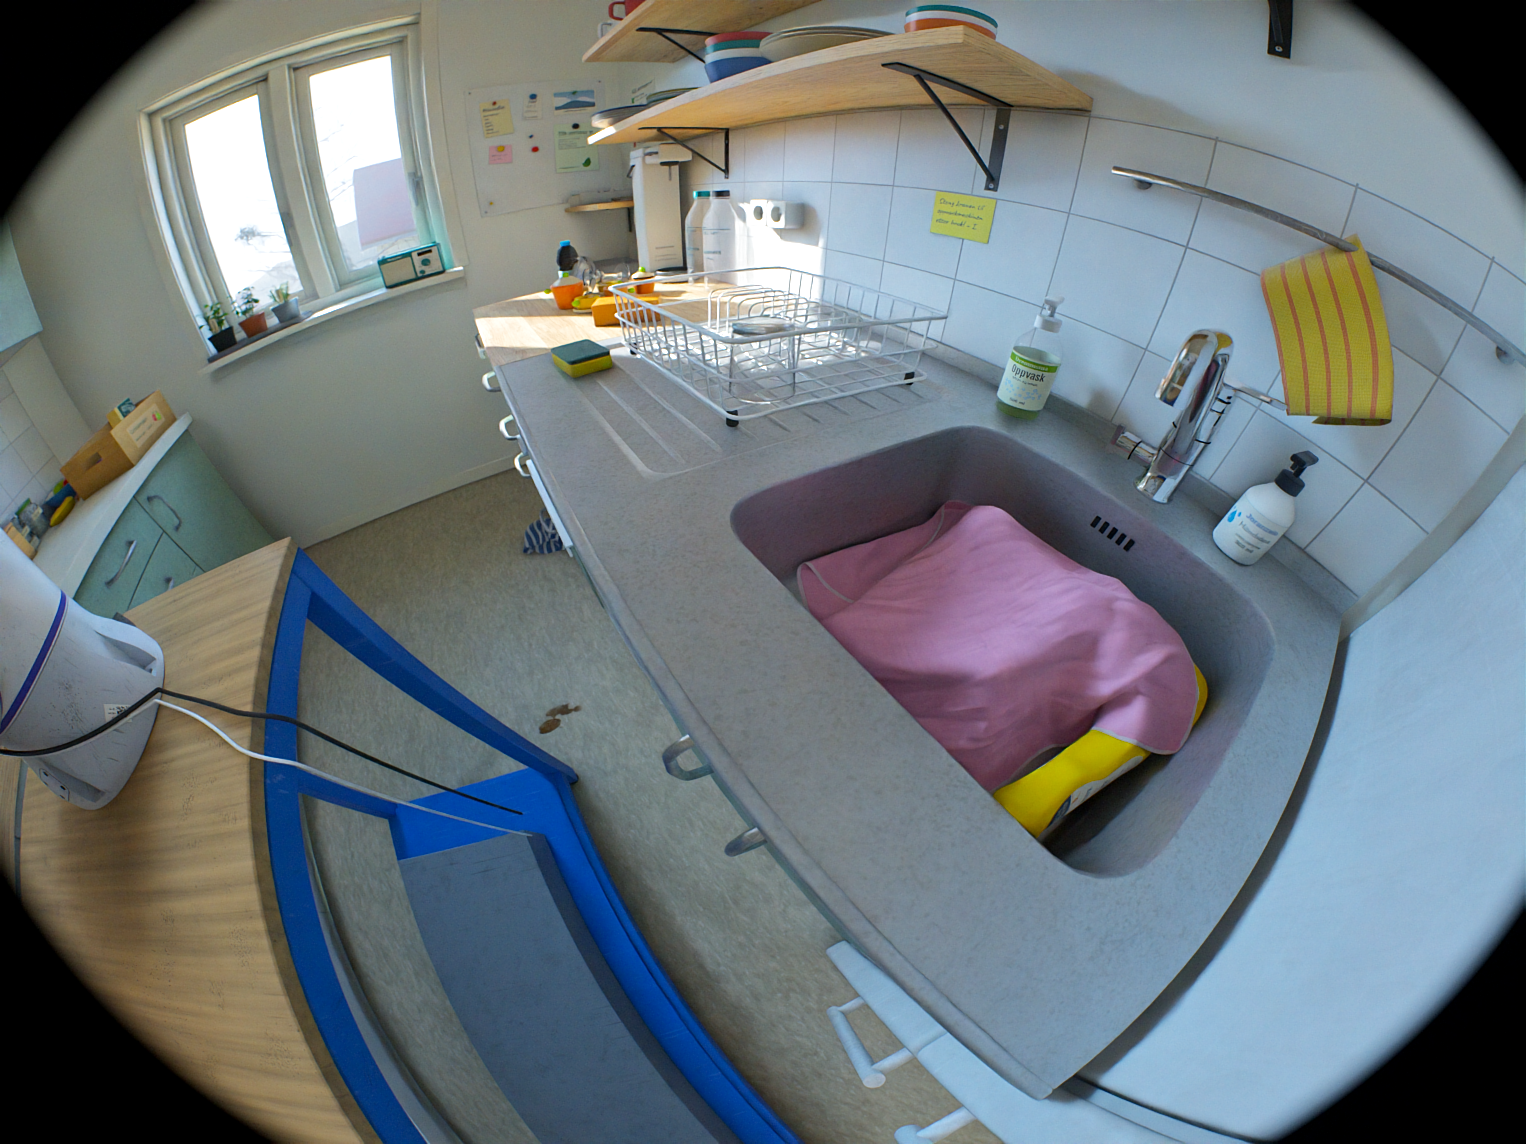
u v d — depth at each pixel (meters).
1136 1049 0.088
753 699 0.272
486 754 1.003
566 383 0.596
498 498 1.758
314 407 1.213
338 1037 0.068
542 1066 0.327
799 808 0.223
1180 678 0.325
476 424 1.684
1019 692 0.353
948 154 0.459
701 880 0.823
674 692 0.270
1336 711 0.234
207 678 0.197
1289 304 0.235
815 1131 0.331
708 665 0.289
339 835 0.750
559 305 0.905
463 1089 0.307
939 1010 0.130
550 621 1.331
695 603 0.325
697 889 0.806
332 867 0.677
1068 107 0.290
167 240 0.458
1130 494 0.443
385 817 0.714
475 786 0.825
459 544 1.558
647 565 0.350
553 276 1.428
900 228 0.607
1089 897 0.170
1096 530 0.469
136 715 0.140
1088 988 0.127
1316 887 0.106
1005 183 0.431
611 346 0.712
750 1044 0.523
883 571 0.559
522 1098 0.259
